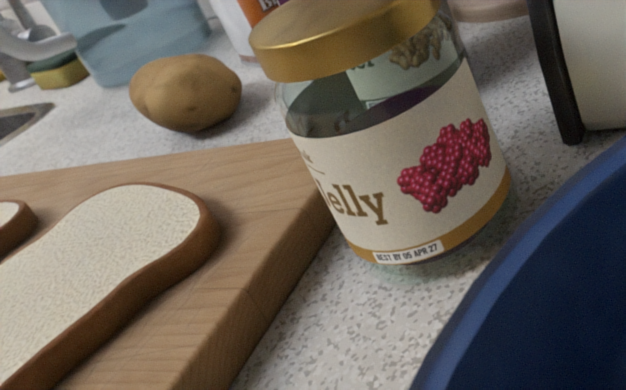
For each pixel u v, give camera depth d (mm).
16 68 741
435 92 210
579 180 138
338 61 195
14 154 532
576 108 276
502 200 238
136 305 236
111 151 463
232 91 431
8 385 204
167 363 206
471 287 118
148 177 345
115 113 543
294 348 224
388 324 220
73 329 219
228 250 255
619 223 137
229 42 632
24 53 555
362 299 236
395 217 216
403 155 208
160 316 230
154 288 241
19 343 221
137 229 268
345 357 213
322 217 274
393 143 206
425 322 215
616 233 137
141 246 254
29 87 745
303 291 251
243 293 229
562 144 284
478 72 380
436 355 108
